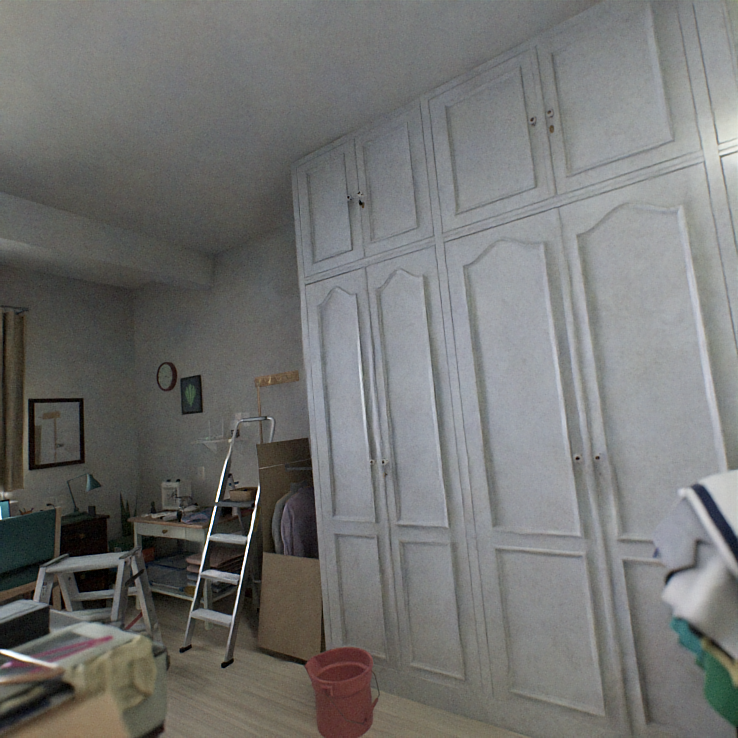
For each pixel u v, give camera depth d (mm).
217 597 3223
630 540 1683
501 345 1995
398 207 2321
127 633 1415
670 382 1644
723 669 1100
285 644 2609
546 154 1911
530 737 1865
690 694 1576
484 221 2061
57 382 4144
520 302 1956
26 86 1995
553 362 1871
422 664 2141
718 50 1602
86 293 4459
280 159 2716
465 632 2037
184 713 2228
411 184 2268
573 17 1880
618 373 1737
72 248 3104
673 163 1664
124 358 4689
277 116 2334
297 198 2722
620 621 1702
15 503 3621
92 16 1693
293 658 2655
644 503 1674
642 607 1665
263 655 2721
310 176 2670
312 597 2572
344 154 2532
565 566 1816
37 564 3458
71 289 4348
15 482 3657
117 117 2238
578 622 1782
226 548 3592
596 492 1758
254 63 1979
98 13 1683
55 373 4140
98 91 2060
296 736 1994
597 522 1750
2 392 3662
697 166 1624
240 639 2952
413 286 2254
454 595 2058
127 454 4586
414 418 2222
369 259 2410
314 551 2980
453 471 2098
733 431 1539
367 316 2392
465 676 2029
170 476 4346
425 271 2220
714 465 1564
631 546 1692
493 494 1990
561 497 1834
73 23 1714
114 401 4547
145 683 1281
